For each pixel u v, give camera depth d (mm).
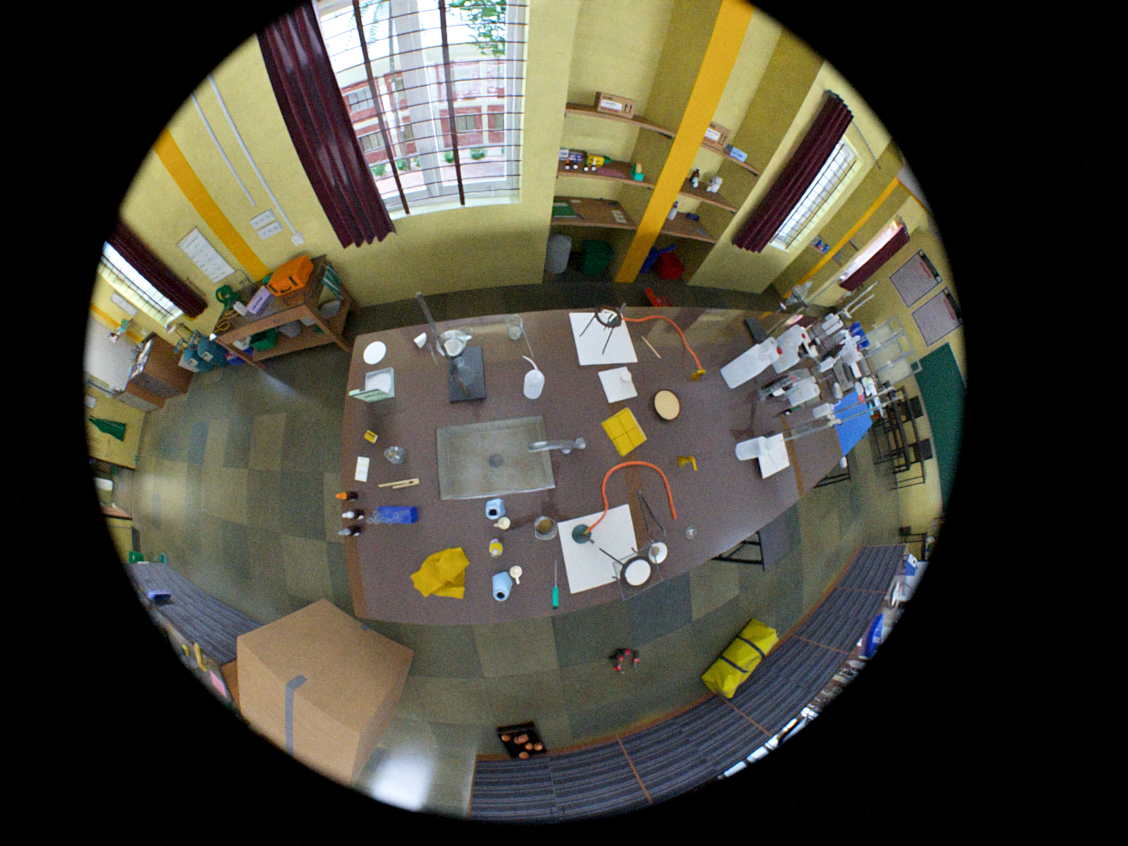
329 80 456
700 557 773
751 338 1272
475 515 845
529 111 966
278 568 1207
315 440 1733
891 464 1633
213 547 1067
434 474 897
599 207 1993
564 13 383
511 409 1018
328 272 1566
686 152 1158
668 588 1390
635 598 1373
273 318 1394
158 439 1314
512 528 833
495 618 682
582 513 863
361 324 2225
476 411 1007
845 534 1320
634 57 761
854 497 1516
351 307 2166
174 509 1037
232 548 1146
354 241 1448
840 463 1743
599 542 812
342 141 789
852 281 2089
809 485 872
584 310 1243
